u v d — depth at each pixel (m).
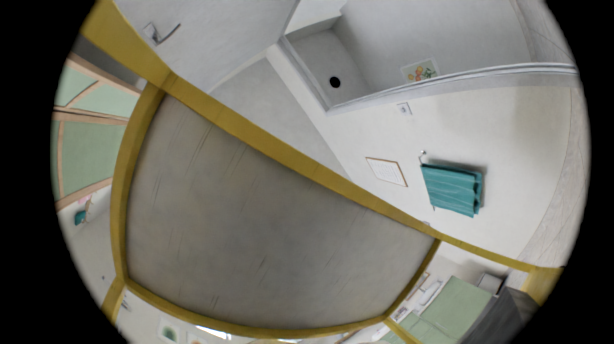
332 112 1.649
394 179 1.567
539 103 0.209
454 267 1.444
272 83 2.020
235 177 0.218
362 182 2.352
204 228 0.199
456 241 0.425
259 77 1.941
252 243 0.232
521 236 0.449
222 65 1.067
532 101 0.242
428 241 0.481
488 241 0.811
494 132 0.503
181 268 0.175
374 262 0.357
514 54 0.577
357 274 0.337
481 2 0.526
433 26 1.169
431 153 0.979
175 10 0.292
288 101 2.132
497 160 0.547
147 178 0.156
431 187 1.043
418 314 0.972
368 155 1.707
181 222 0.182
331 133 2.058
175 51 0.500
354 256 0.324
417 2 1.078
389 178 1.635
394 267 0.403
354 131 1.609
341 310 0.336
